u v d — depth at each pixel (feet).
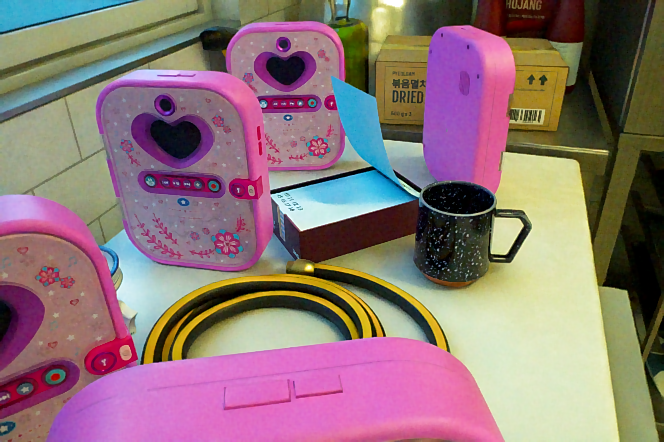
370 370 0.579
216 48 3.390
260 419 0.526
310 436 0.510
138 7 3.231
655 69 2.816
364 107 1.921
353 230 2.042
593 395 1.448
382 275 1.956
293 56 2.484
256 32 2.412
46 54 2.639
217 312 1.712
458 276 1.819
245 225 1.873
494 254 1.922
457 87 2.246
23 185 2.302
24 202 0.970
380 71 3.178
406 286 1.896
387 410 0.532
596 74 4.264
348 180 2.327
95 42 2.990
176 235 1.962
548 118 3.138
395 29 3.892
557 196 2.461
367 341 0.619
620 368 1.600
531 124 3.175
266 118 2.623
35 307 0.981
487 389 1.479
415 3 3.889
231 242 1.913
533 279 1.914
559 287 1.870
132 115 1.739
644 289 4.357
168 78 1.664
